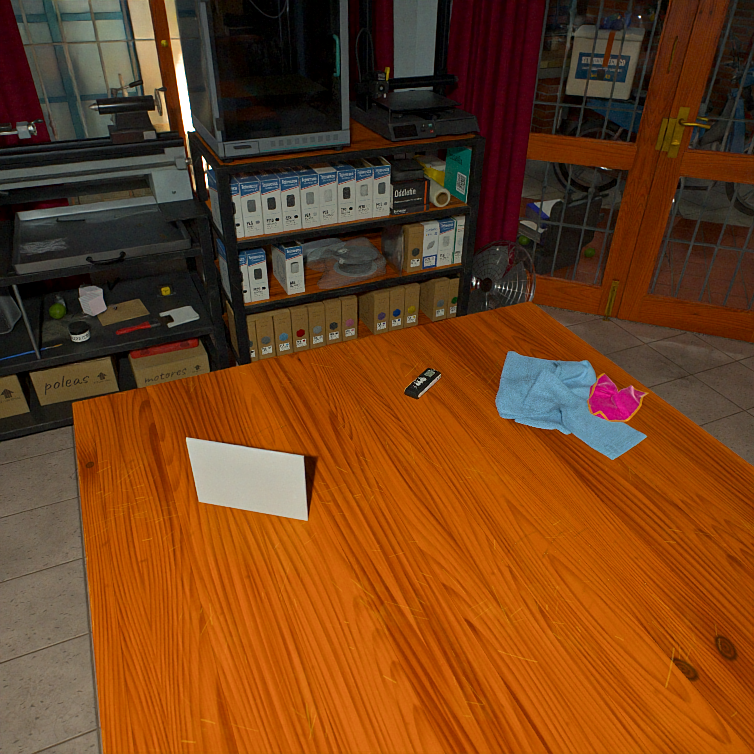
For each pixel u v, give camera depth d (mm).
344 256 2818
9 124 2092
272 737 751
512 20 2735
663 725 767
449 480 1108
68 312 2629
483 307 3122
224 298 3352
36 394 2628
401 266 2768
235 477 1007
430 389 1330
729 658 839
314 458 1151
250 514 1038
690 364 3083
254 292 2577
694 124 2769
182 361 2645
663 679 815
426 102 2617
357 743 746
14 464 2455
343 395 1309
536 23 2729
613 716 775
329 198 2505
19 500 2300
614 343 3235
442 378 1363
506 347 1469
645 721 771
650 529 1021
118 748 739
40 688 1730
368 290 2879
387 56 2918
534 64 2821
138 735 751
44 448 2533
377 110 2668
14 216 2699
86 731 1639
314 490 1085
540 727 763
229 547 982
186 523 1021
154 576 937
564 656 839
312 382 1346
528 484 1102
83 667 1781
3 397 2454
